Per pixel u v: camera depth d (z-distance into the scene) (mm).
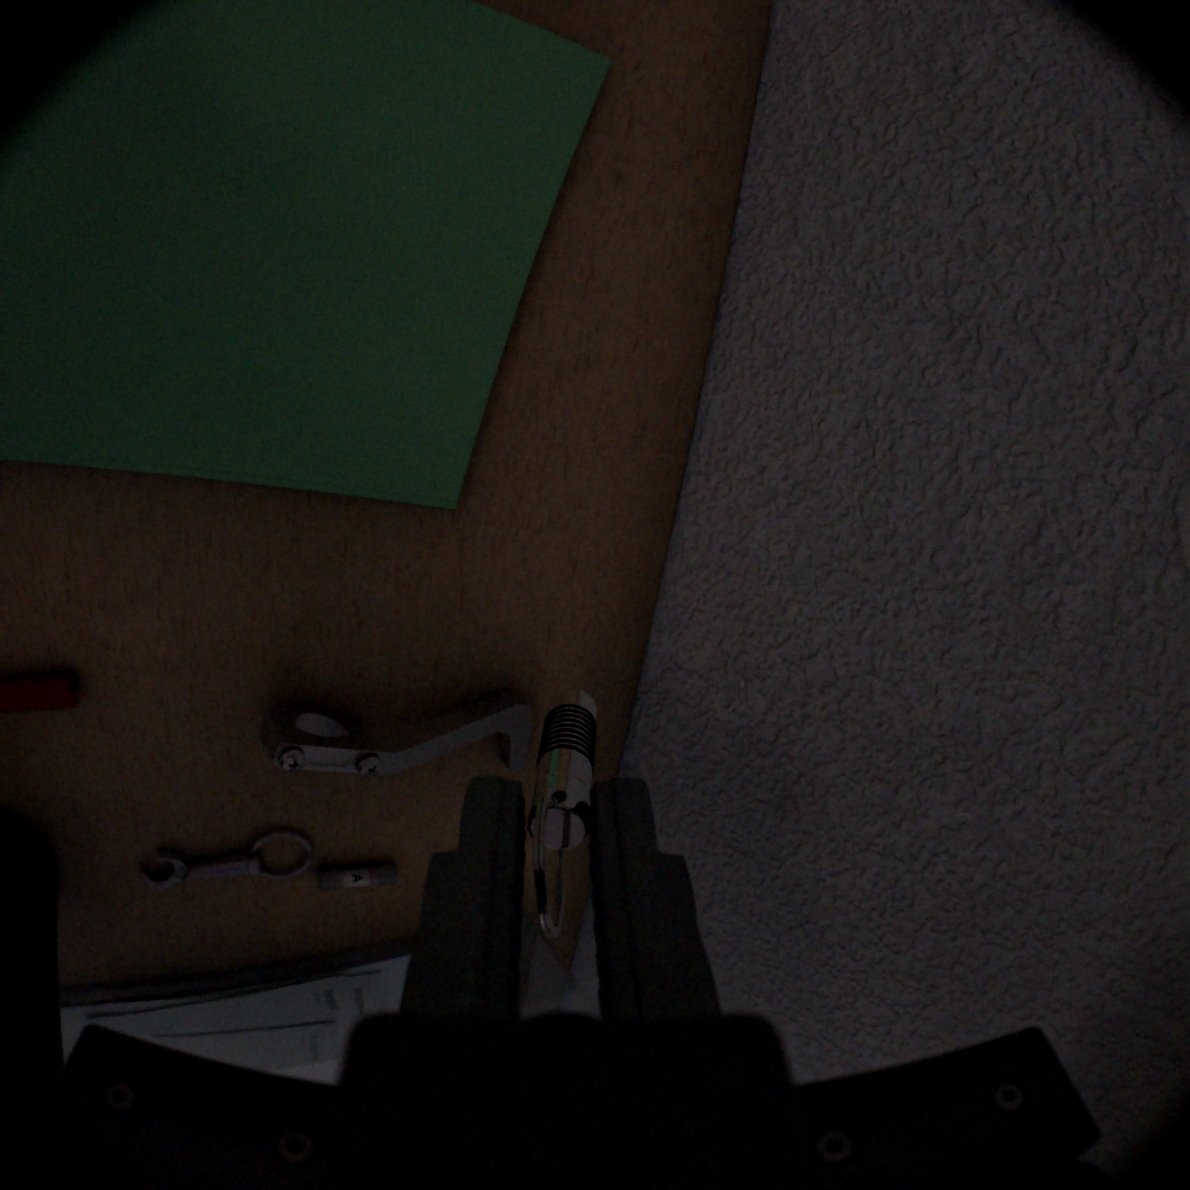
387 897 318
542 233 201
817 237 214
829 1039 239
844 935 234
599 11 172
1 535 159
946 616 193
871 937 222
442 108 164
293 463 197
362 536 231
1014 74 130
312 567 227
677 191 224
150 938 254
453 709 286
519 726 291
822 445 228
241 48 123
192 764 233
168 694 216
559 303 226
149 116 121
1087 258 133
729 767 287
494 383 230
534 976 420
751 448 259
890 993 213
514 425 241
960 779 191
